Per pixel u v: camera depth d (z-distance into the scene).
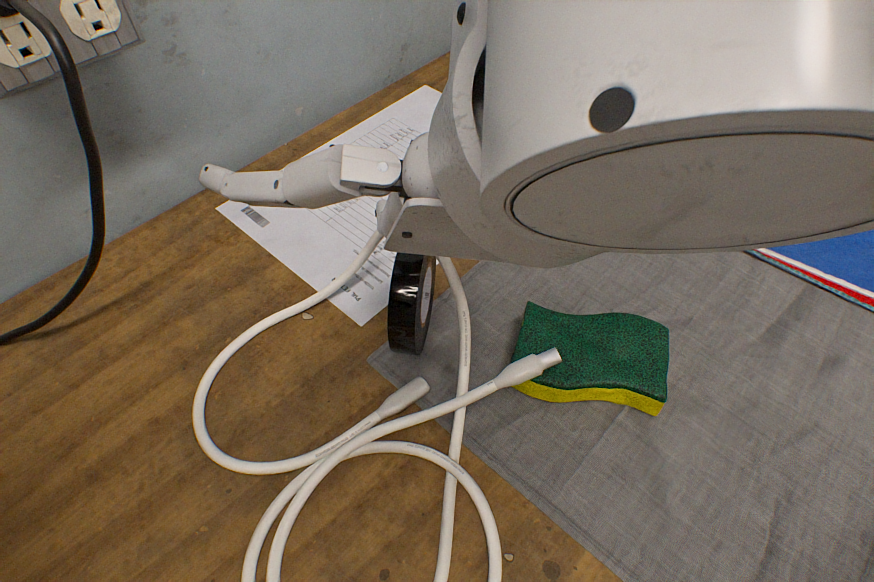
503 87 0.086
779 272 0.476
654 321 0.411
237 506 0.355
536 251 0.151
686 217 0.102
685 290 0.464
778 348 0.427
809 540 0.339
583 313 0.449
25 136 0.420
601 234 0.118
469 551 0.337
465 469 0.369
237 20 0.497
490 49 0.095
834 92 0.060
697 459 0.372
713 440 0.380
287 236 0.508
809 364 0.418
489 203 0.100
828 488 0.359
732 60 0.062
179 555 0.337
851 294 0.454
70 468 0.371
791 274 0.474
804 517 0.347
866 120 0.062
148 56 0.456
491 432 0.385
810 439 0.380
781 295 0.460
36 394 0.407
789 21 0.061
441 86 0.667
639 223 0.108
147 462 0.374
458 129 0.134
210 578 0.328
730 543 0.338
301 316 0.450
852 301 0.452
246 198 0.235
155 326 0.445
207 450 0.371
